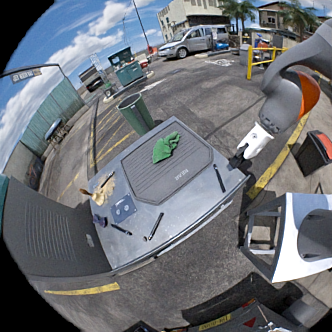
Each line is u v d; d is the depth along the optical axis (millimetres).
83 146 2241
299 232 271
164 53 4690
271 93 227
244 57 2960
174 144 603
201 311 460
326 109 1587
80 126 3121
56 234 217
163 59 6158
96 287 529
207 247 908
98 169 1681
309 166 949
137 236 402
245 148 328
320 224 200
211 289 634
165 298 587
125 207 481
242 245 857
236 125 1661
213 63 3659
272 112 245
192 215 430
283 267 219
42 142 2608
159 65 5037
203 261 831
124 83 3395
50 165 2443
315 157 835
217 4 6366
